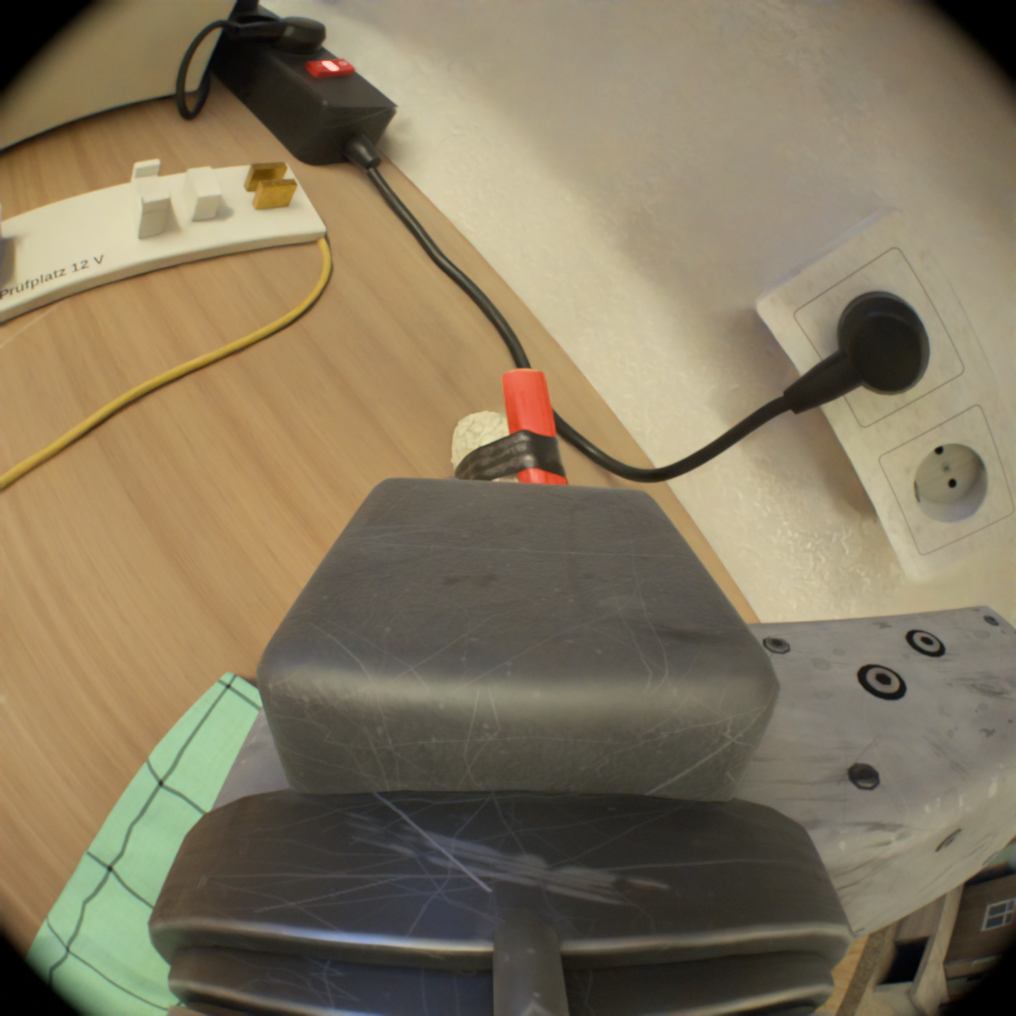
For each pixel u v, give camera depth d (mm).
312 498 168
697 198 203
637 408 284
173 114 179
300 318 190
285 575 153
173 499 138
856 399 177
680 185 203
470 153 246
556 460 182
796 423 236
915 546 189
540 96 207
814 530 259
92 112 136
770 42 133
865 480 191
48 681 94
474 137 239
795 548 272
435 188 270
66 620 104
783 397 186
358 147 222
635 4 150
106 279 137
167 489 138
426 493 51
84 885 66
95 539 118
